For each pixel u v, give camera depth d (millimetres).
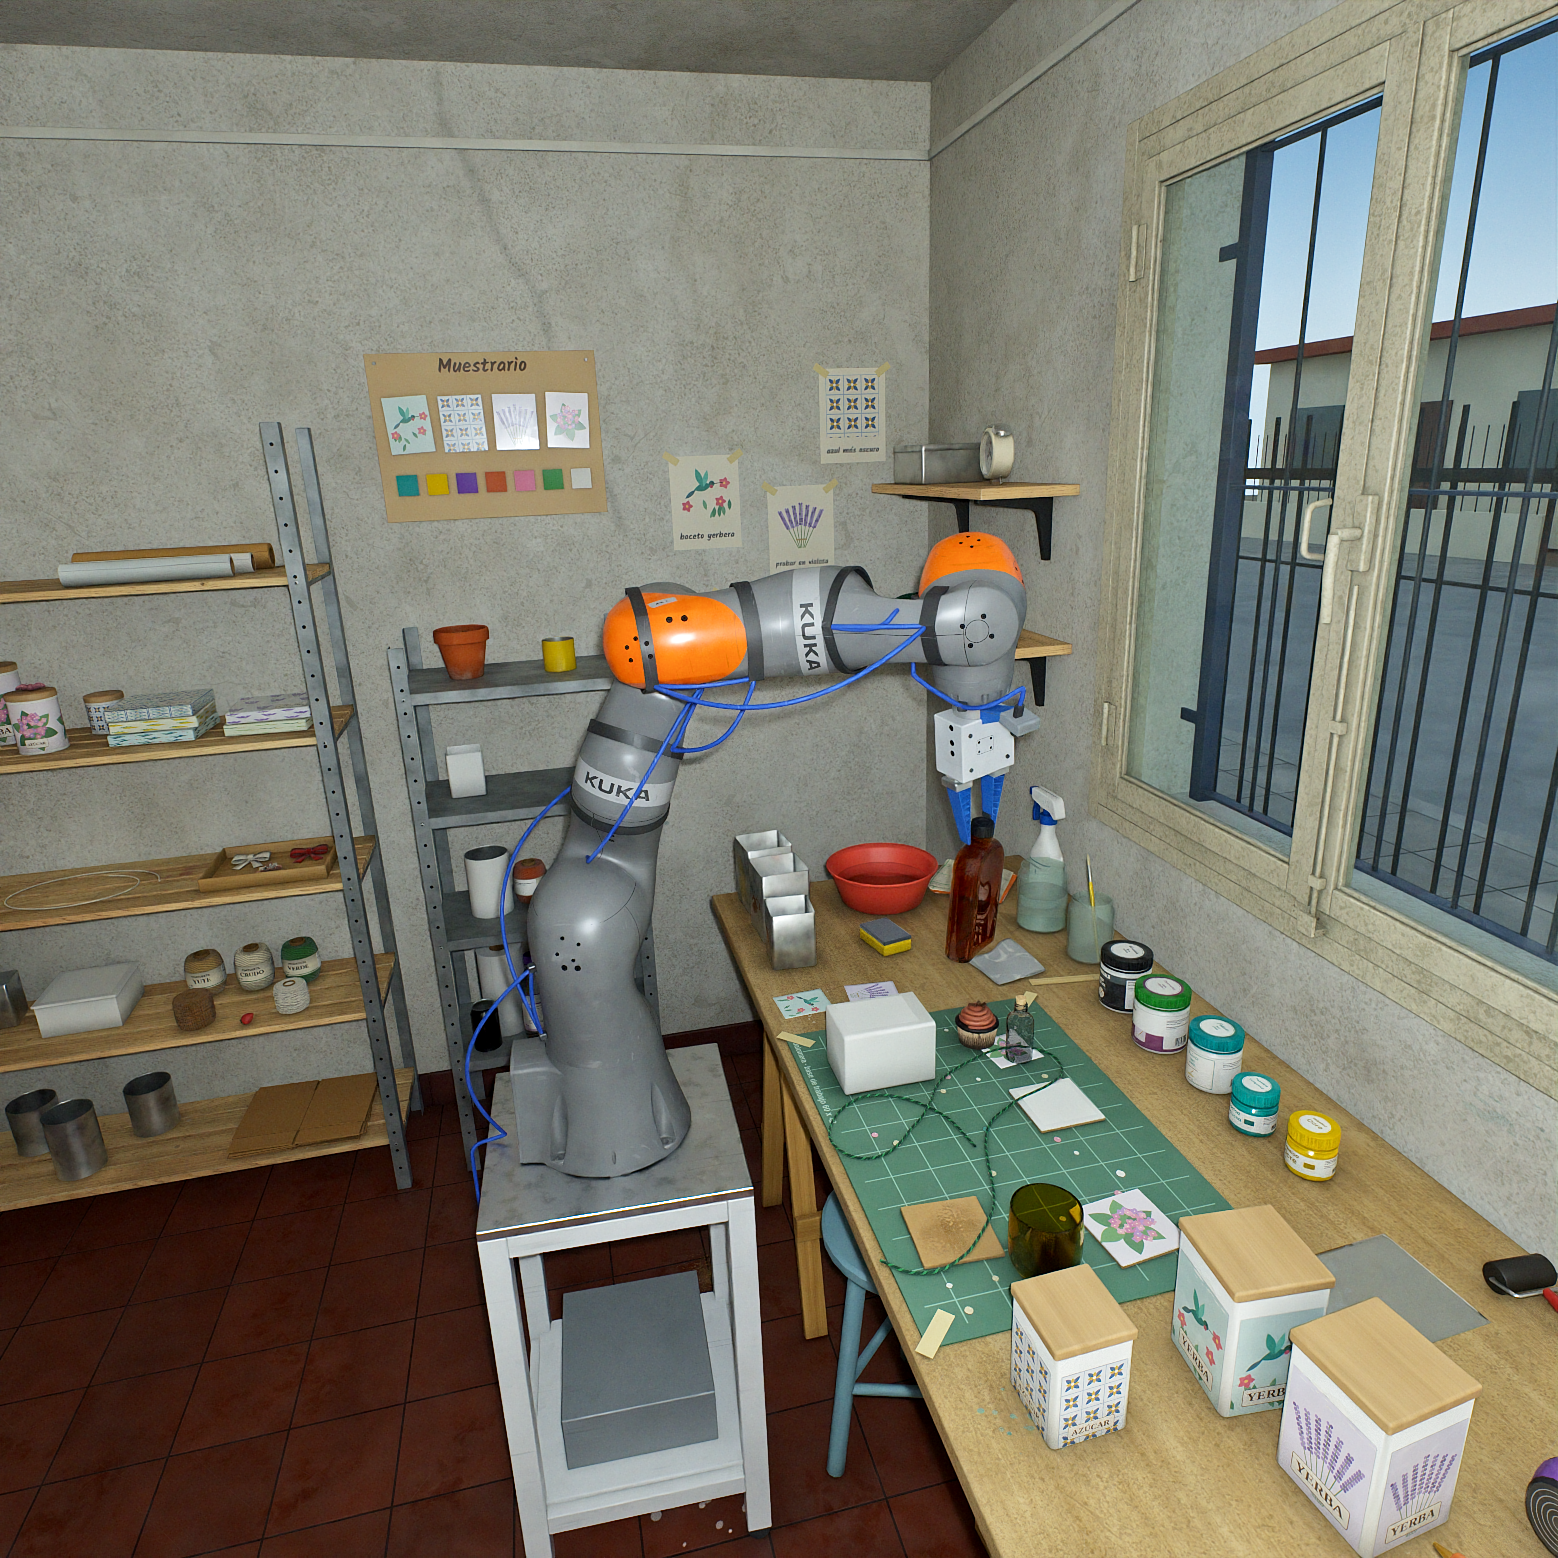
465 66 2098
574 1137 1443
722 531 2489
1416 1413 773
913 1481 1685
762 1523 1596
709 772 2660
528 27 1940
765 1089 2118
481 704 2473
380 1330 2025
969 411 2296
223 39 1939
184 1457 1778
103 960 2435
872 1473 1701
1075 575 1920
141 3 1780
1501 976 1103
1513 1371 968
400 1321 2044
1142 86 1571
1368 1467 791
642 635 1195
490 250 2203
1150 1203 1188
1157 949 1782
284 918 2508
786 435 2461
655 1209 1388
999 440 1921
